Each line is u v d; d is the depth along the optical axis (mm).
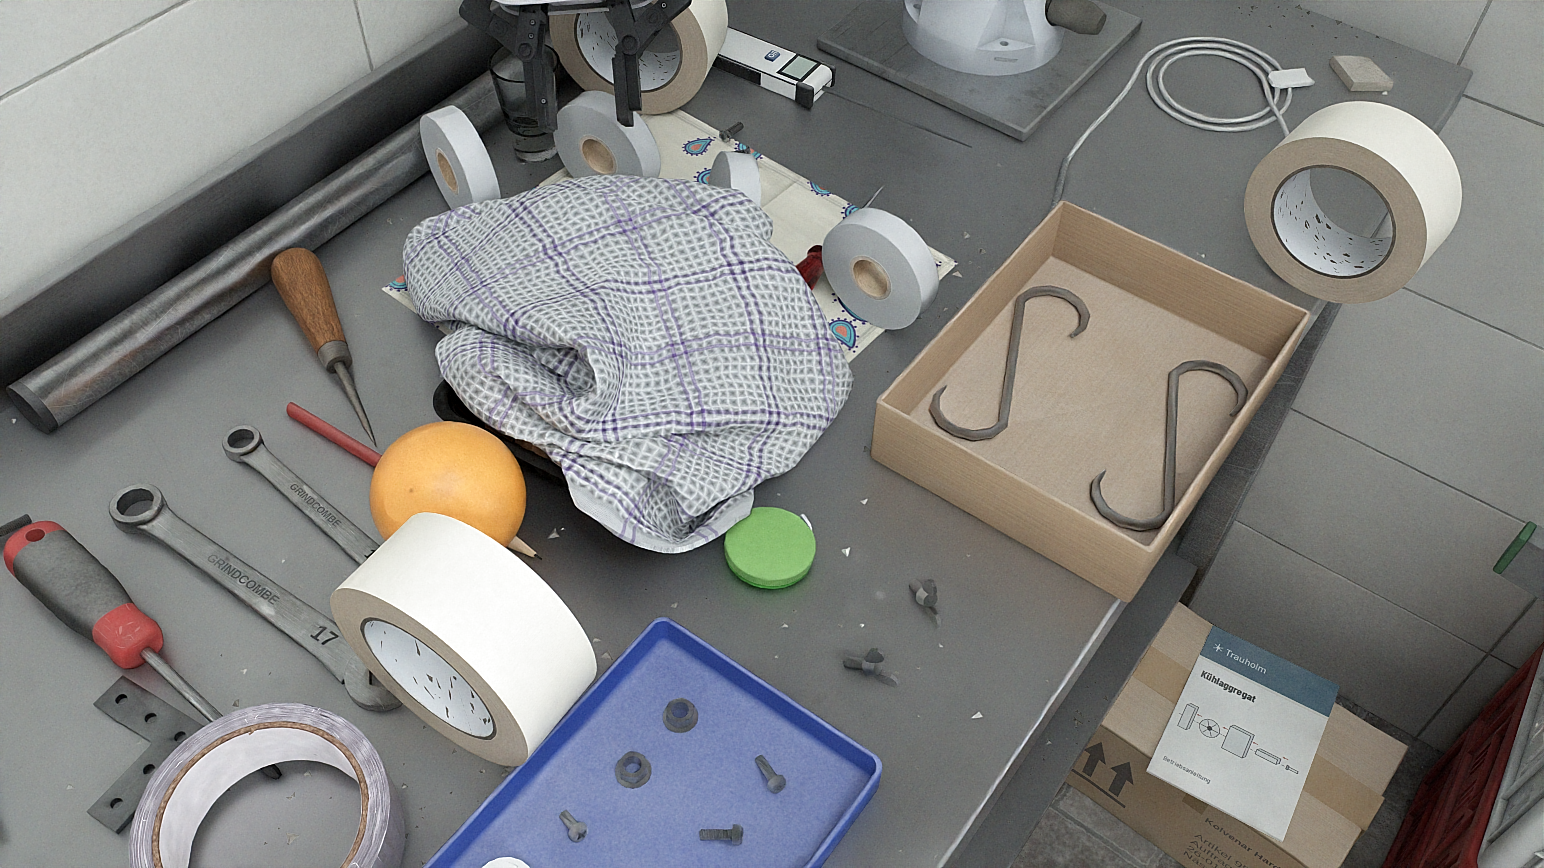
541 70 789
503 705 571
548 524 738
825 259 834
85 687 665
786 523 728
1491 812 1190
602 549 728
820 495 756
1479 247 1168
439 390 733
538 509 744
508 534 680
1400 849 1491
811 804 634
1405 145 792
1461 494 1344
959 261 885
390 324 832
